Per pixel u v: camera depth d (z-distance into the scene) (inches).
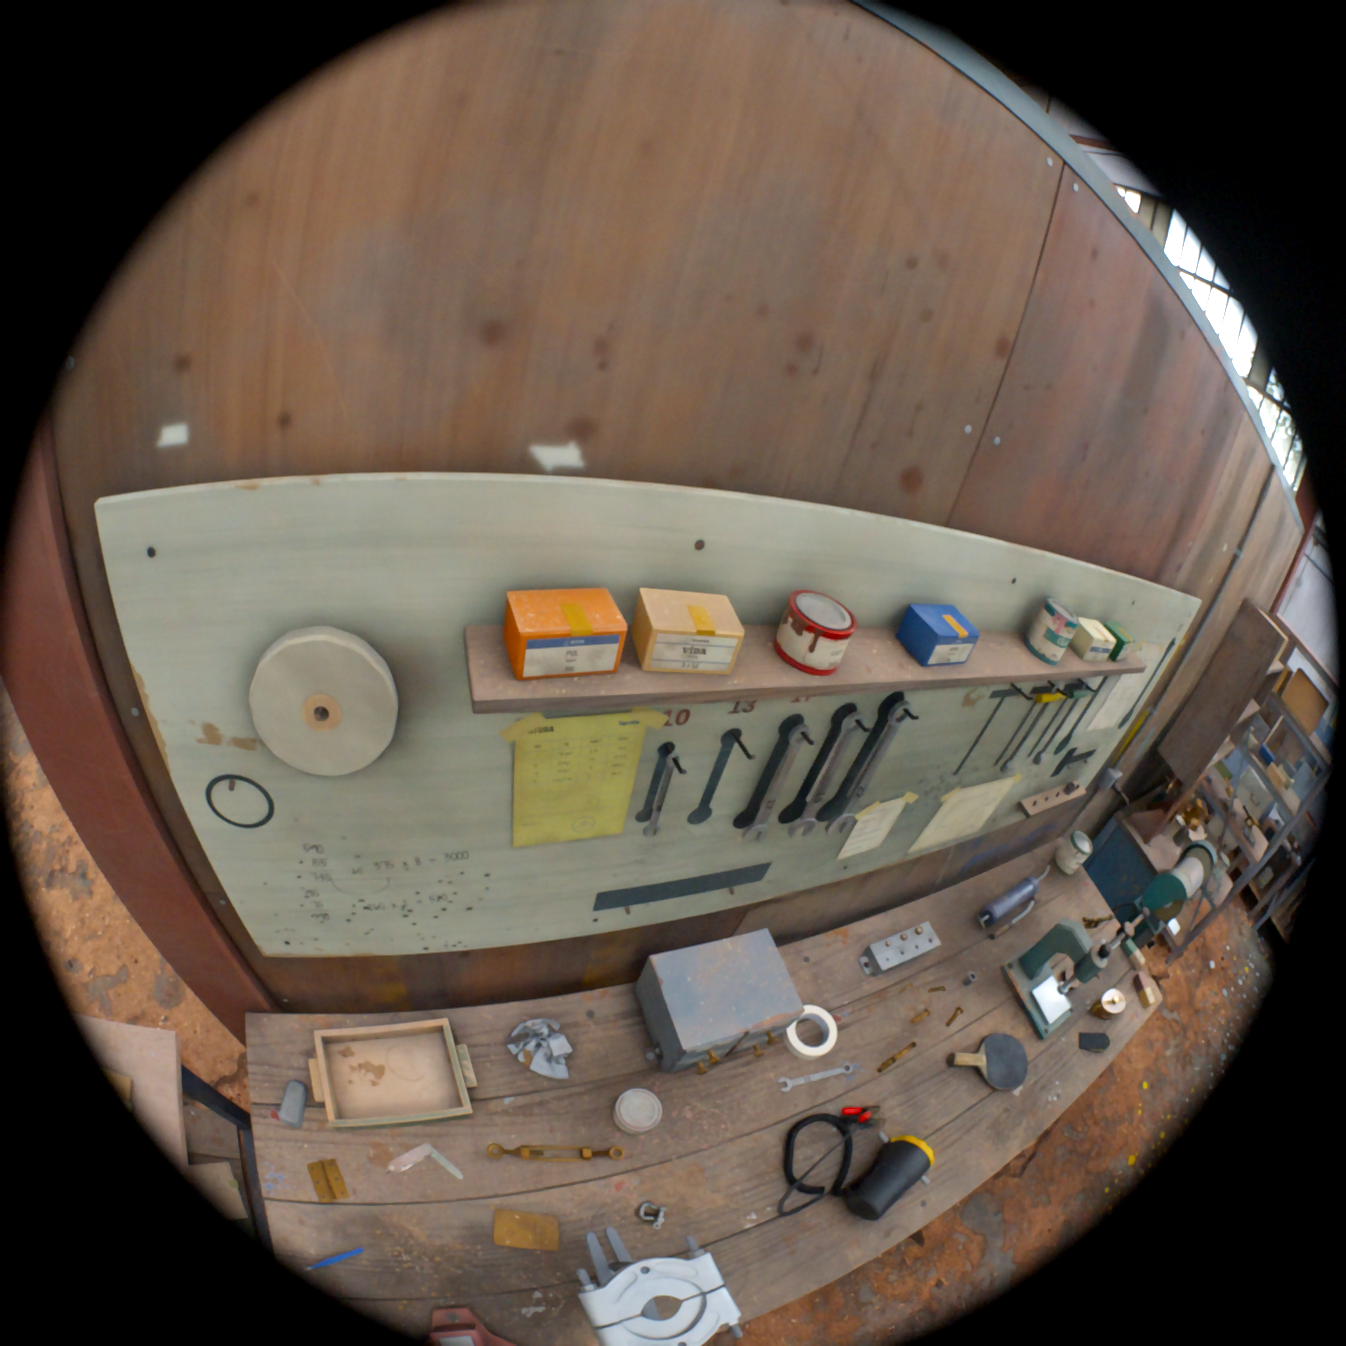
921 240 17.25
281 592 17.35
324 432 15.63
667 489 20.32
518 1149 31.20
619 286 16.08
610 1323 16.27
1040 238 17.83
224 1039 52.09
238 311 11.99
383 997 37.98
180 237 9.45
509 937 35.24
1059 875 63.15
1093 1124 64.15
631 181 13.89
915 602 28.21
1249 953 97.92
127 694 17.34
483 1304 21.78
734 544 22.64
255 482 14.93
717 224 15.51
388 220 12.33
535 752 25.80
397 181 11.64
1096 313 21.04
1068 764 52.93
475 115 11.06
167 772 20.27
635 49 10.79
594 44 10.39
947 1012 46.62
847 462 22.92
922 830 46.30
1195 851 61.93
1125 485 30.07
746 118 13.14
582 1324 22.17
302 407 14.83
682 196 14.61
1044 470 26.79
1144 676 48.60
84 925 51.31
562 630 18.88
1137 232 17.87
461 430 17.41
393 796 24.75
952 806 45.48
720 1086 38.82
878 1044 43.43
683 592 22.33
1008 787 48.48
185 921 24.67
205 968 27.87
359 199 11.54
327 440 15.83
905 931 51.70
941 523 26.72
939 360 20.95
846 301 18.38
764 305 17.79
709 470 21.32
